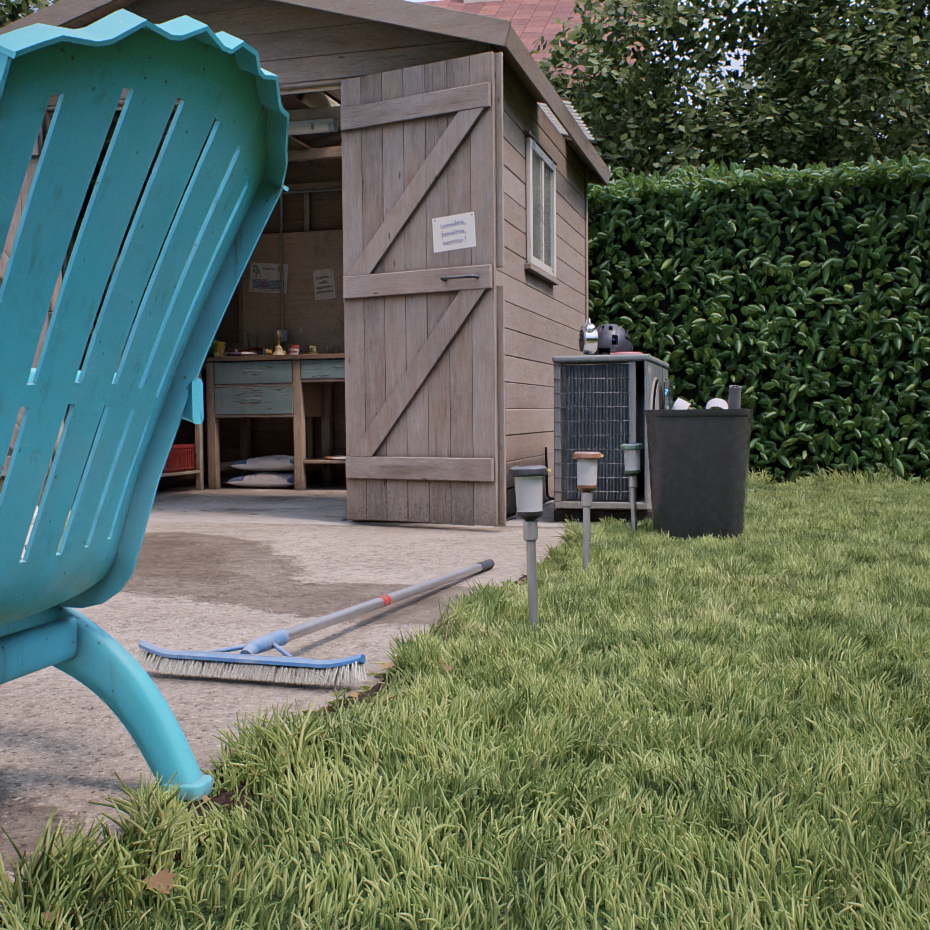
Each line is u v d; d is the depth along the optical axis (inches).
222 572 134.55
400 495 185.64
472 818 50.48
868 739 61.19
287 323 297.17
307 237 294.44
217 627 99.55
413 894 44.36
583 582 119.76
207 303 53.10
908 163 275.53
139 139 40.40
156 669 80.46
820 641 87.52
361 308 187.79
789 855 45.62
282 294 296.61
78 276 40.77
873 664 76.67
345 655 87.45
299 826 49.02
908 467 283.10
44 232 38.46
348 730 63.24
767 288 288.70
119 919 41.33
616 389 183.99
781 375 289.32
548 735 60.60
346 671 75.61
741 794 52.38
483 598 101.08
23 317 39.28
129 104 39.01
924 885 42.00
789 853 47.61
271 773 56.37
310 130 231.73
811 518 191.20
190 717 69.87
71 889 39.88
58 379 42.12
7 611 45.31
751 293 293.01
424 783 55.80
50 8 194.26
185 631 97.84
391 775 56.74
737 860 46.01
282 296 296.62
